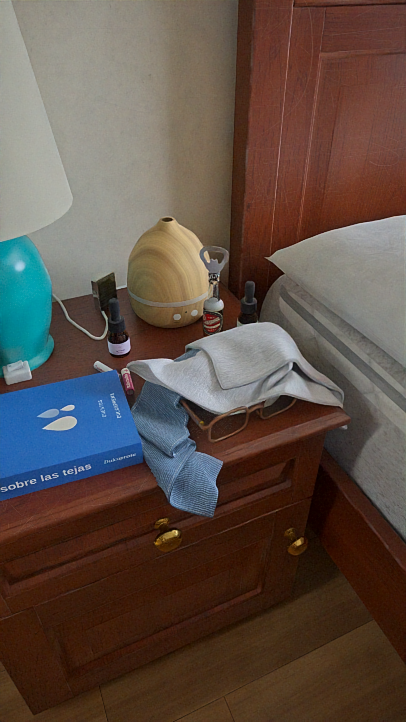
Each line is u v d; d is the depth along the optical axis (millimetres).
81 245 789
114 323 647
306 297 820
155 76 692
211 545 666
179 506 511
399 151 868
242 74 700
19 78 463
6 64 446
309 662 880
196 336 720
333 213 887
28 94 477
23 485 494
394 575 662
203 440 560
